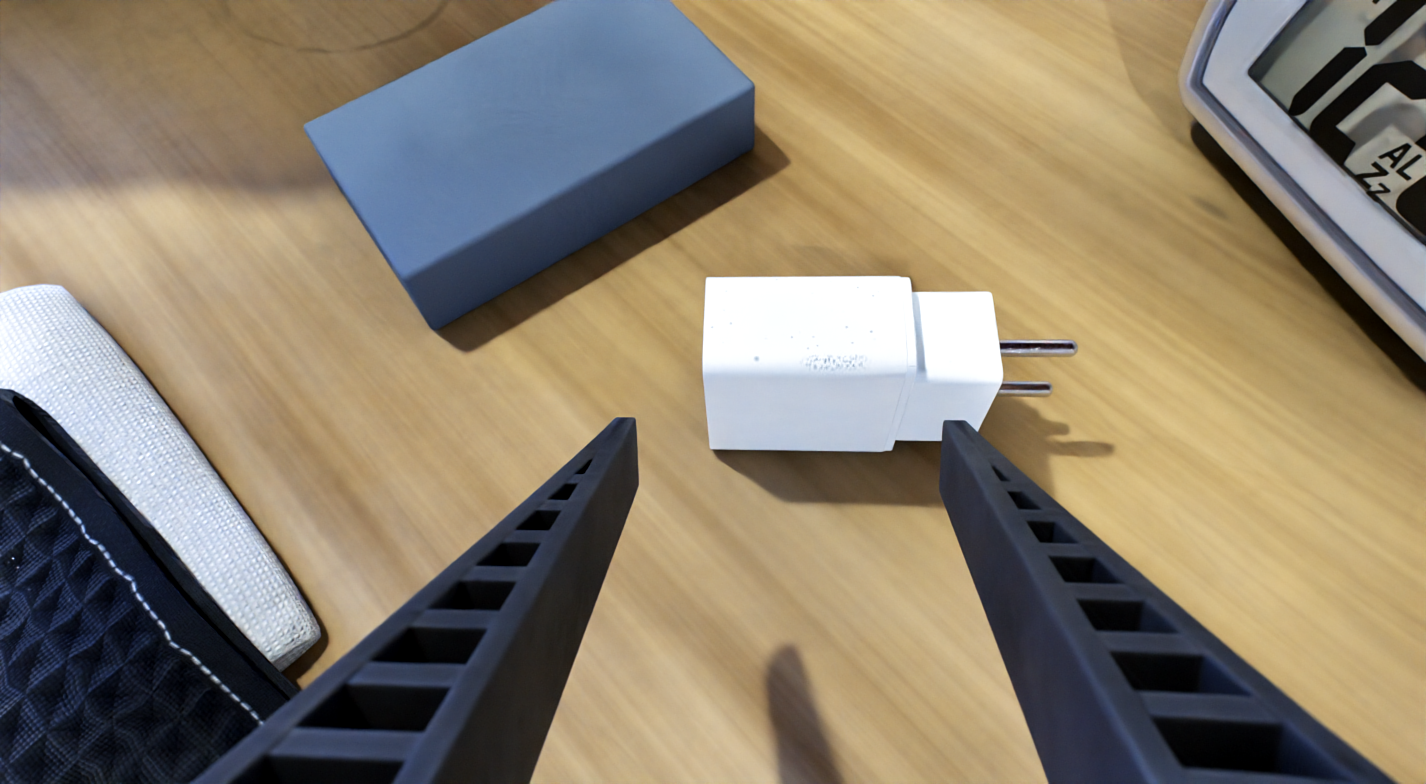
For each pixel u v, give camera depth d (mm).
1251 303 247
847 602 214
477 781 81
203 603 205
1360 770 71
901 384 198
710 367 196
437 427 243
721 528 224
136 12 330
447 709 80
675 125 255
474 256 243
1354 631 205
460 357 253
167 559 209
